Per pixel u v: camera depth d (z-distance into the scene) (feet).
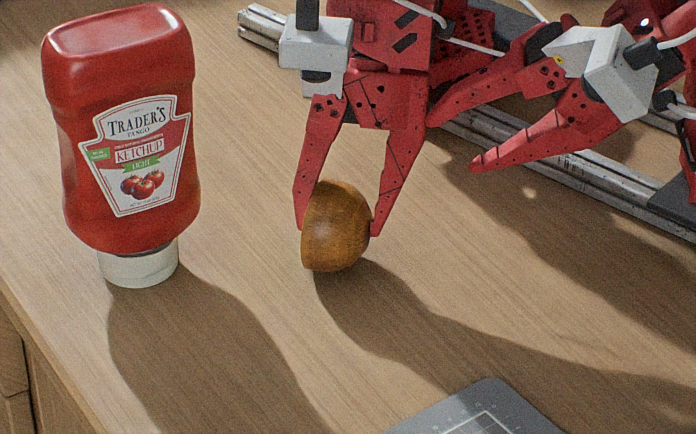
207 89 3.718
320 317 3.090
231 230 3.304
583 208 3.358
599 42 2.682
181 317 3.092
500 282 3.171
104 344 3.032
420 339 3.040
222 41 3.883
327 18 2.843
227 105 3.665
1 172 3.465
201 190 3.412
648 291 3.148
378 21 3.006
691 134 3.076
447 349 3.018
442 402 2.896
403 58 3.013
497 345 3.026
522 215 3.340
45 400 3.756
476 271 3.198
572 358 2.997
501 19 3.792
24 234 3.295
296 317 3.091
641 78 2.673
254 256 3.237
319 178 3.444
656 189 3.308
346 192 3.116
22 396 3.759
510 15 3.807
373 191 3.407
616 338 3.041
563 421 2.868
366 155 3.510
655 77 2.709
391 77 3.001
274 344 3.030
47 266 3.214
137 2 4.030
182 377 2.960
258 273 3.195
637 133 3.573
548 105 3.661
